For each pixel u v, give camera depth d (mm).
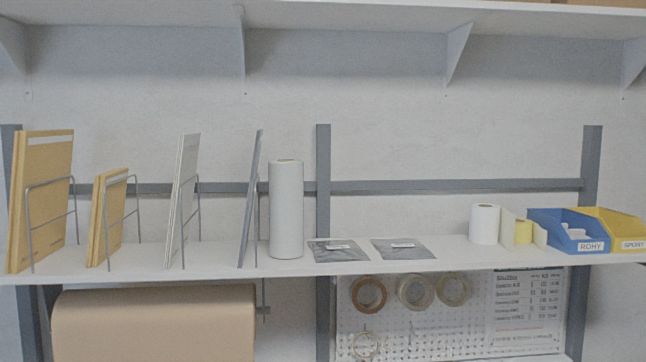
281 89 1281
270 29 1255
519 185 1371
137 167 1264
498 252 1167
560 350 1479
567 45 1360
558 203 1426
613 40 1375
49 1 952
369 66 1300
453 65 1272
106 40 1210
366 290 1371
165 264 1022
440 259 1108
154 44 1225
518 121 1374
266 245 1230
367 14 1084
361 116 1317
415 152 1350
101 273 995
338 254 1127
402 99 1324
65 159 1145
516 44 1342
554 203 1425
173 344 1097
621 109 1409
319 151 1274
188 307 1105
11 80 1195
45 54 1196
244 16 1095
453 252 1168
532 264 1102
